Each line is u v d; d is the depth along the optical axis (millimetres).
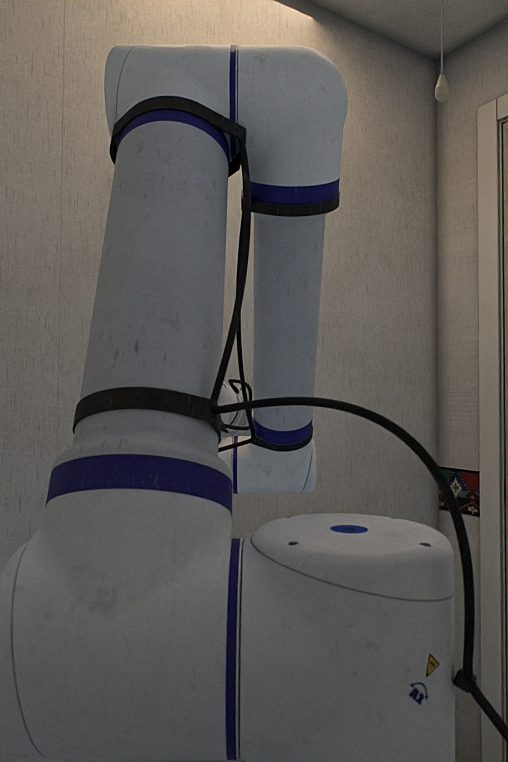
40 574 426
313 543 423
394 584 394
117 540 427
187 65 675
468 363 1684
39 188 1159
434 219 1782
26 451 1134
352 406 428
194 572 428
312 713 391
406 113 1727
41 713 392
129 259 559
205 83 673
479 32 1665
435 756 405
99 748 404
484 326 1628
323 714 391
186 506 453
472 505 1662
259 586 419
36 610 407
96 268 1216
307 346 871
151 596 413
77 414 516
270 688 390
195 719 392
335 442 1551
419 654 399
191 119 645
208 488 473
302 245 784
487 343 1618
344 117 723
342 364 1571
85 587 415
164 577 423
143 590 414
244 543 463
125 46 697
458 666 1689
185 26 1341
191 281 558
